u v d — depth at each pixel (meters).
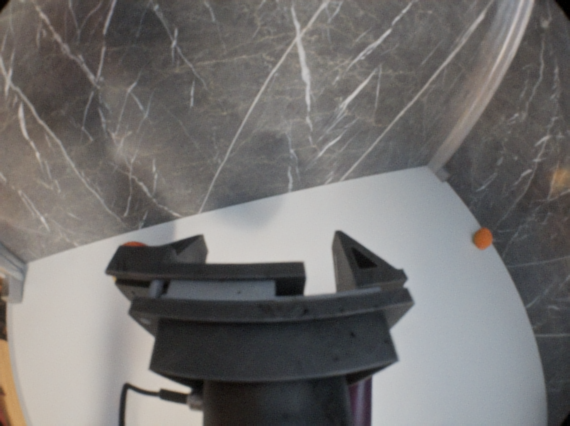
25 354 0.105
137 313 0.057
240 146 0.262
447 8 0.146
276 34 0.159
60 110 0.109
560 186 0.199
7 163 0.090
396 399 0.201
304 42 0.175
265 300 0.068
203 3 0.109
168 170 0.239
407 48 0.210
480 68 0.276
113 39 0.096
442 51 0.223
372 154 0.405
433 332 0.270
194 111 0.195
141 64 0.129
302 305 0.064
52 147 0.127
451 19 0.165
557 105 0.143
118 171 0.201
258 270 0.075
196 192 0.292
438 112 0.369
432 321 0.282
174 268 0.074
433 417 0.175
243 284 0.073
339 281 0.124
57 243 0.214
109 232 0.263
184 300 0.063
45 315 0.164
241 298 0.068
